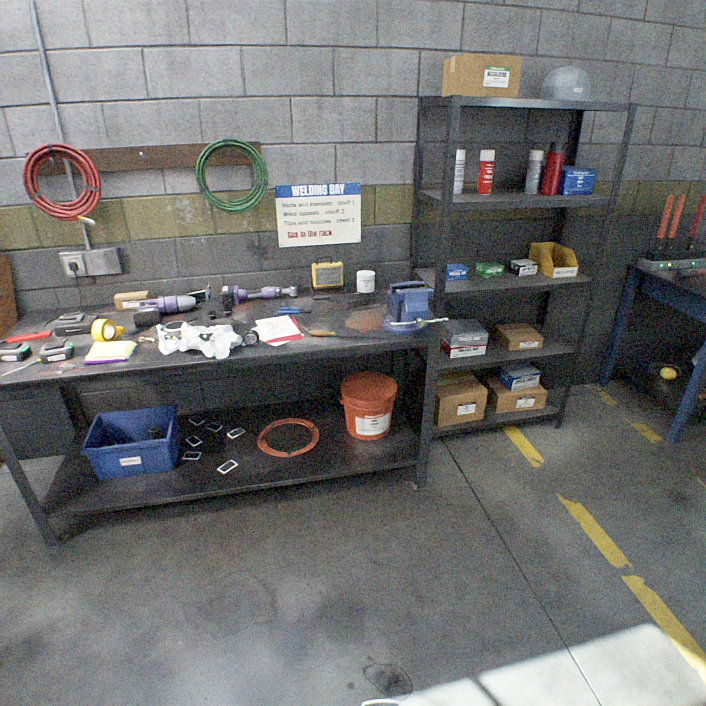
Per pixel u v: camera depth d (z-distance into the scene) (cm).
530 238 256.4
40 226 197.8
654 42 219.3
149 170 197.9
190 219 211.7
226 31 180.3
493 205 200.0
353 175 219.1
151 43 176.3
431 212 236.5
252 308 213.5
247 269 228.8
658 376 291.1
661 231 259.4
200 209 210.7
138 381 243.5
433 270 244.7
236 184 209.1
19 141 180.9
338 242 232.4
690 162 256.3
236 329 193.1
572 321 291.3
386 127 212.0
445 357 245.3
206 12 175.6
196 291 216.3
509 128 224.8
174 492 203.3
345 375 271.3
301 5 181.7
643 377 290.2
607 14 208.5
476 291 218.5
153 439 217.8
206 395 256.7
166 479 210.5
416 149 218.7
